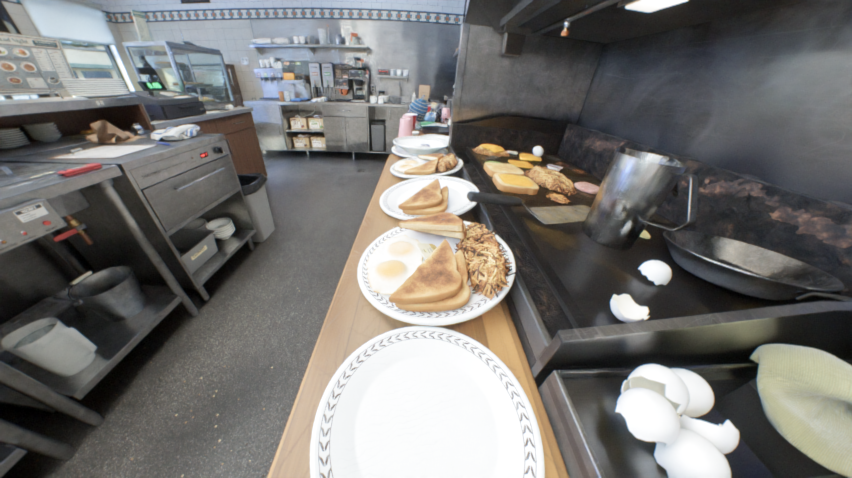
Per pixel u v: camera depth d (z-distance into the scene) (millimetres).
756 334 220
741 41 452
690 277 359
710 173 461
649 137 678
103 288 983
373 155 4199
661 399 173
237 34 3412
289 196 2625
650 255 409
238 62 3627
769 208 368
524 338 297
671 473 160
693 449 154
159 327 1159
